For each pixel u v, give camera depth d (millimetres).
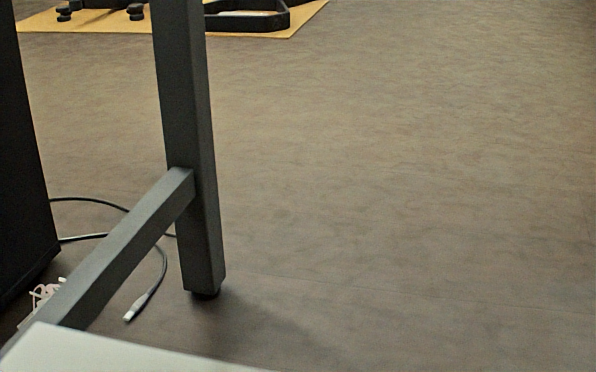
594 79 1410
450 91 1336
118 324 694
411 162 1040
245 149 1096
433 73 1442
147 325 693
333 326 689
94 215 907
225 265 795
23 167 713
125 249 527
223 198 946
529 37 1726
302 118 1214
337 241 839
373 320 697
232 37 1747
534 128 1158
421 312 706
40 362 374
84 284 477
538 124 1174
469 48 1623
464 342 659
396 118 1207
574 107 1252
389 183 978
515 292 731
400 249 819
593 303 704
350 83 1386
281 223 881
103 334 678
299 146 1103
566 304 706
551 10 2040
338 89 1354
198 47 611
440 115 1217
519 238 833
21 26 1978
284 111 1248
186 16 580
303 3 2076
